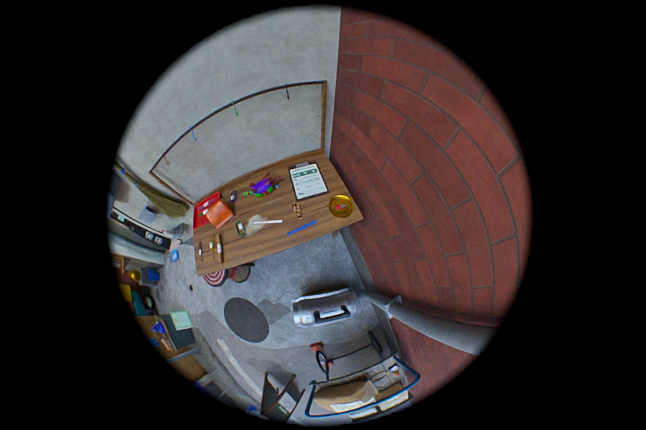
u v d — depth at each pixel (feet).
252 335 2.572
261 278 3.452
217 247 1.537
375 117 0.938
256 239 1.602
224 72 0.405
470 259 0.427
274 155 1.985
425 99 0.379
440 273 0.761
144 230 1.729
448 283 0.645
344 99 1.166
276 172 2.031
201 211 1.745
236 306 2.973
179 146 0.803
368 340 2.603
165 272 2.827
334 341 2.660
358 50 0.403
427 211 0.843
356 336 2.710
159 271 2.703
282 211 1.761
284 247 1.574
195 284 3.030
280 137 1.701
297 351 2.454
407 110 0.582
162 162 0.713
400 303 1.403
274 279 3.465
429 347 0.633
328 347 2.557
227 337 2.327
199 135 0.927
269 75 0.729
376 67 0.475
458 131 0.305
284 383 1.519
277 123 1.449
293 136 1.783
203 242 1.536
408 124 0.659
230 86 0.626
